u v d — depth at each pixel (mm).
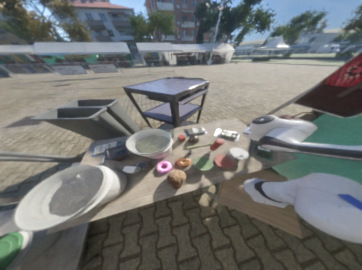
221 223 760
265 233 713
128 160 642
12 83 5663
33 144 1519
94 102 1032
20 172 1146
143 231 734
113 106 927
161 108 1179
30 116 2279
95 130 868
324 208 227
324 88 438
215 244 676
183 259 631
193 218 787
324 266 599
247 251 649
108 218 800
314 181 293
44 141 1572
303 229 725
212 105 2557
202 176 546
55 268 526
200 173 561
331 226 206
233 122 976
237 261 620
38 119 686
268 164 597
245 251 650
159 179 538
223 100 2826
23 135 1709
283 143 280
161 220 782
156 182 526
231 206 479
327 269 590
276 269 593
